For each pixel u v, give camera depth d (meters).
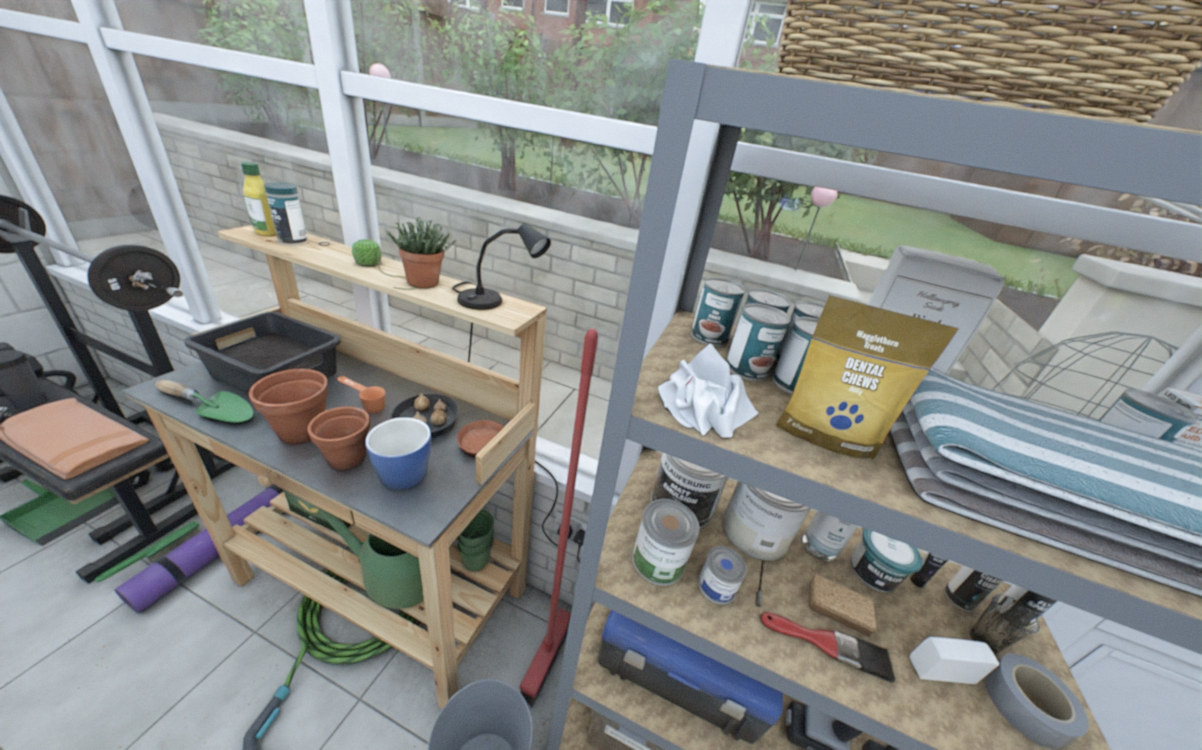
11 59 3.132
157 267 1.446
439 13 6.322
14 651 1.297
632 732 1.052
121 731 1.184
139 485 1.808
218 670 1.329
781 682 0.723
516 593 1.636
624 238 2.553
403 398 1.244
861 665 0.731
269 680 1.327
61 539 1.593
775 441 0.590
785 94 0.380
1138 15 0.345
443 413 1.150
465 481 1.020
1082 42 0.360
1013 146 0.341
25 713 1.187
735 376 0.641
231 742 1.197
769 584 0.855
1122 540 0.465
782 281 2.316
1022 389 2.164
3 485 1.736
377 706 1.311
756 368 0.710
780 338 0.690
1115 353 1.955
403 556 1.265
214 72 4.205
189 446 1.244
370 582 1.297
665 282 0.983
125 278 1.378
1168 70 0.353
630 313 0.526
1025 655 0.807
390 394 1.251
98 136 3.635
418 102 1.025
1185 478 0.482
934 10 0.381
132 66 1.389
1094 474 0.467
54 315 1.735
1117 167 0.325
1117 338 1.930
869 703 0.698
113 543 1.606
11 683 1.235
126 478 1.488
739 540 0.909
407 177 3.119
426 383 1.301
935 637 0.811
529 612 1.615
